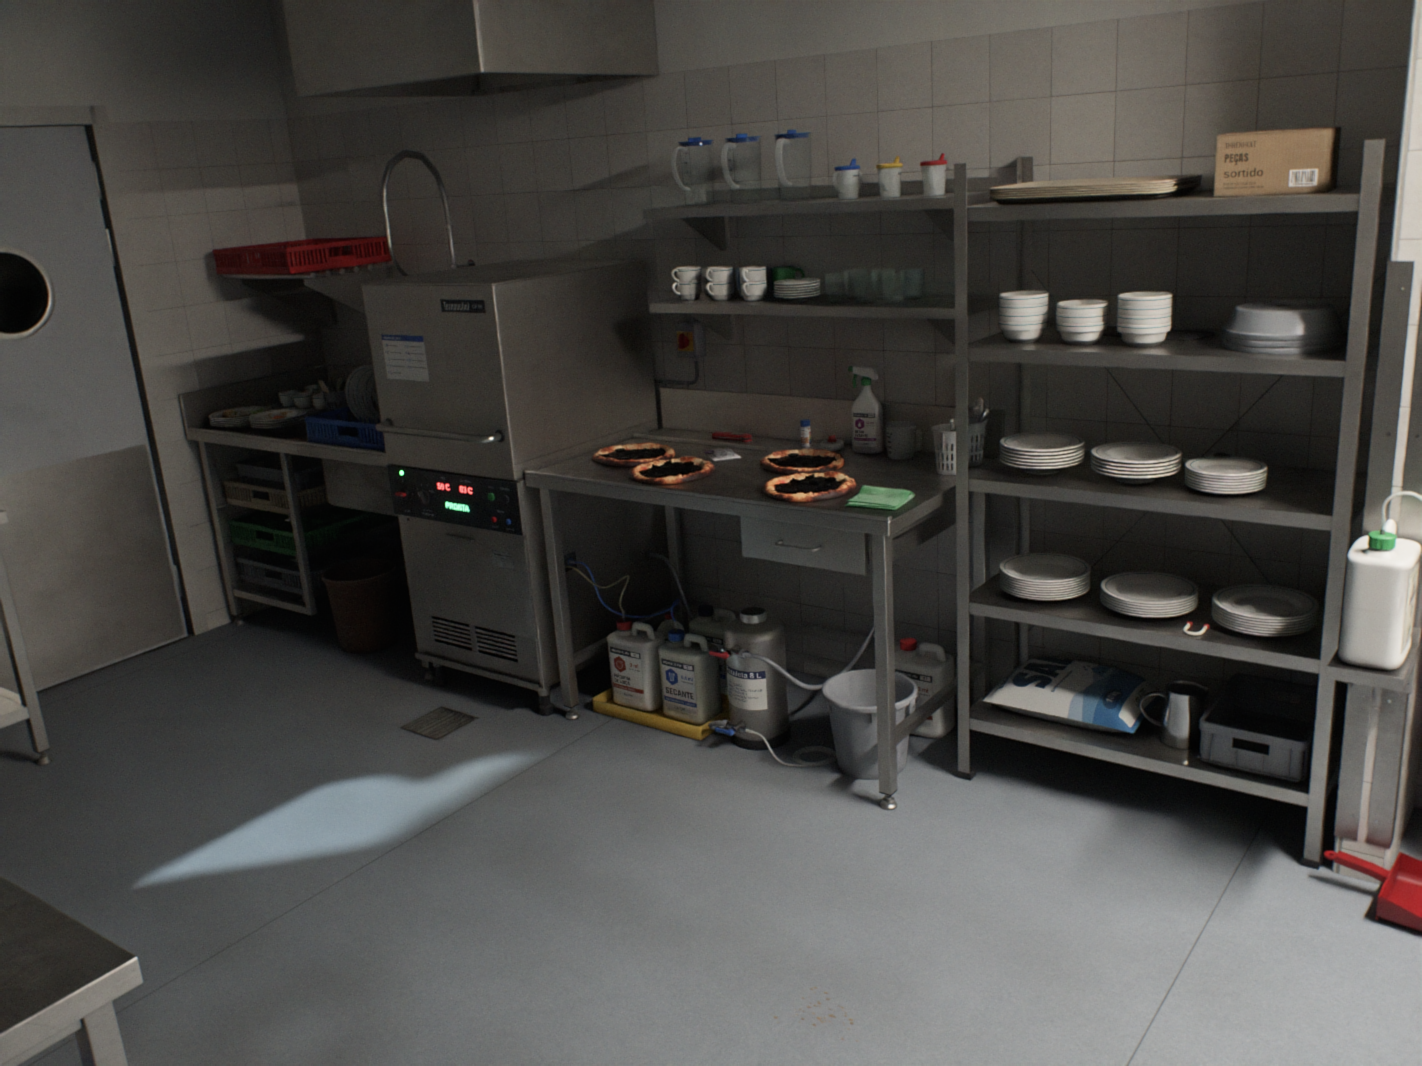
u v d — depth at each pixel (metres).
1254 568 3.432
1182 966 2.782
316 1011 2.831
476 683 4.589
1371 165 2.619
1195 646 3.139
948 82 3.568
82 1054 1.599
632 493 3.730
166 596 5.159
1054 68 3.382
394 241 5.150
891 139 3.720
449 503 4.198
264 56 5.218
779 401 4.195
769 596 4.483
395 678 4.686
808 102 3.849
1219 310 3.301
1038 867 3.196
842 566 3.383
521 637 4.188
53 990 1.525
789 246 4.032
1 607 3.995
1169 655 3.647
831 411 4.083
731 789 3.695
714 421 4.384
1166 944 2.861
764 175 4.014
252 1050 2.717
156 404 5.016
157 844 3.606
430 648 4.507
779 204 3.685
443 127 4.804
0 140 4.429
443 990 2.874
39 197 4.560
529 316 3.935
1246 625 3.103
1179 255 3.323
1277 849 3.203
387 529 5.305
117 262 4.836
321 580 5.073
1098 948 2.864
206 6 4.986
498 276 4.015
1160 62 3.219
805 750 3.904
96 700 4.672
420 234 5.046
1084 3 3.290
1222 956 2.807
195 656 5.046
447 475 4.165
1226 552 3.466
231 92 5.119
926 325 3.820
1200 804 3.440
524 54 3.646
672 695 4.114
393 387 4.203
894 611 4.180
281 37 5.217
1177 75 3.204
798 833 3.432
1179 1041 2.556
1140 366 3.028
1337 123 3.021
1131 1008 2.661
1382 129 2.969
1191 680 3.628
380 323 4.152
